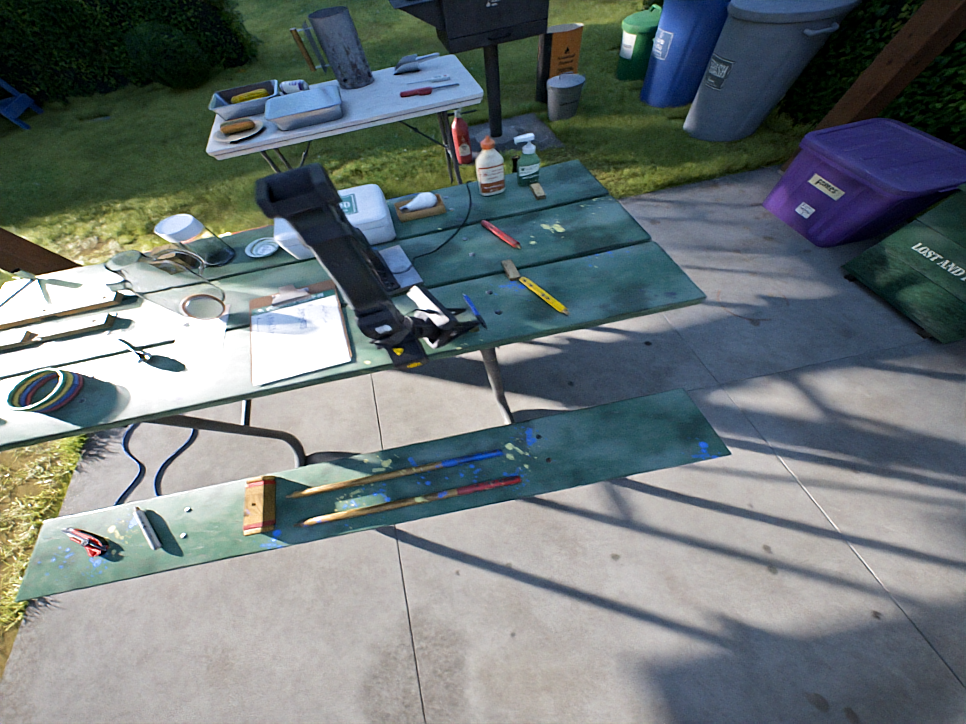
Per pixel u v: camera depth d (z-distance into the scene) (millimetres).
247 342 770
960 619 900
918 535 1002
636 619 979
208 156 2877
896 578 958
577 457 830
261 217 2277
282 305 815
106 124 3537
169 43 3344
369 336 524
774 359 1343
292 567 1158
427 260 842
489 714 913
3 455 1551
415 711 933
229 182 2585
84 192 2796
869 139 1407
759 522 1066
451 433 1342
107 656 1087
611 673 926
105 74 3901
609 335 1492
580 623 989
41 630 1149
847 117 1542
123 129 3388
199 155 2882
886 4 1611
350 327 757
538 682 934
